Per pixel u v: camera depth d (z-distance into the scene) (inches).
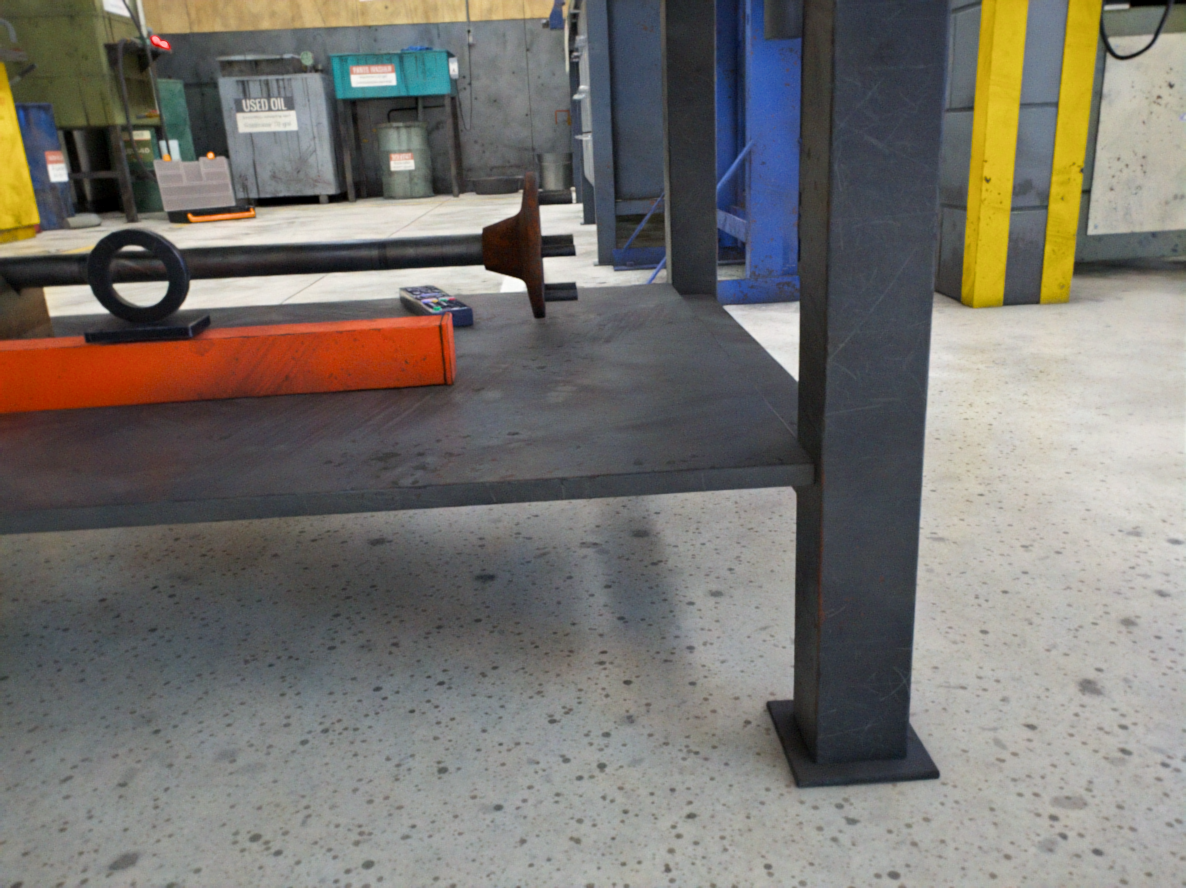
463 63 285.65
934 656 29.09
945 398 55.55
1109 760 24.13
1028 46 74.87
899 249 20.32
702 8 44.95
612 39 113.20
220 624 33.26
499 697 28.06
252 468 23.61
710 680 28.39
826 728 23.79
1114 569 34.03
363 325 30.55
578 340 36.43
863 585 22.66
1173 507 39.01
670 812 23.01
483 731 26.50
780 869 21.10
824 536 22.24
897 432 21.55
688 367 31.46
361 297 103.02
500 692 28.31
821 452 21.69
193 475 23.31
